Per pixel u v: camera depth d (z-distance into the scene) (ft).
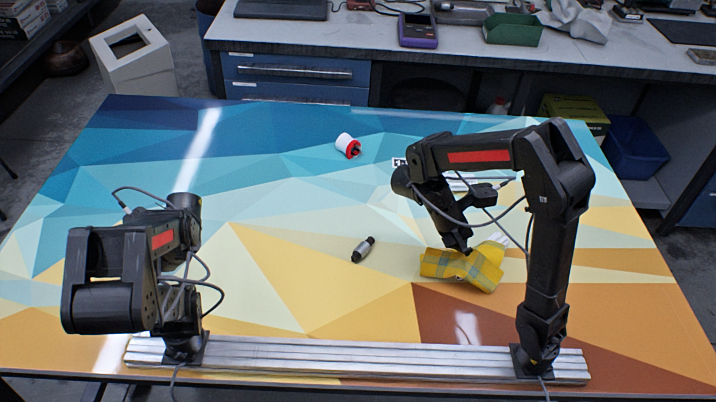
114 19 12.114
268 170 4.124
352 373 2.767
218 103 4.828
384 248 3.560
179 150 4.254
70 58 9.838
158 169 4.055
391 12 6.091
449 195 2.848
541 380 2.692
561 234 2.175
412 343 2.894
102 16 12.211
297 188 3.979
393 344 2.881
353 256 3.396
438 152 2.582
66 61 9.799
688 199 6.922
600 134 7.392
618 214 3.971
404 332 3.058
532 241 2.321
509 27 5.449
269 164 4.182
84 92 9.603
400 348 2.869
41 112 9.033
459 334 3.069
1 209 7.171
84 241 1.699
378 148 4.434
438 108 6.107
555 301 2.425
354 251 3.422
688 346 3.087
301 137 4.490
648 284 3.447
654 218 7.844
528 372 2.737
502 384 2.838
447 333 3.070
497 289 3.344
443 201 2.830
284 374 2.790
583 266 3.539
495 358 2.849
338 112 4.827
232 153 4.264
